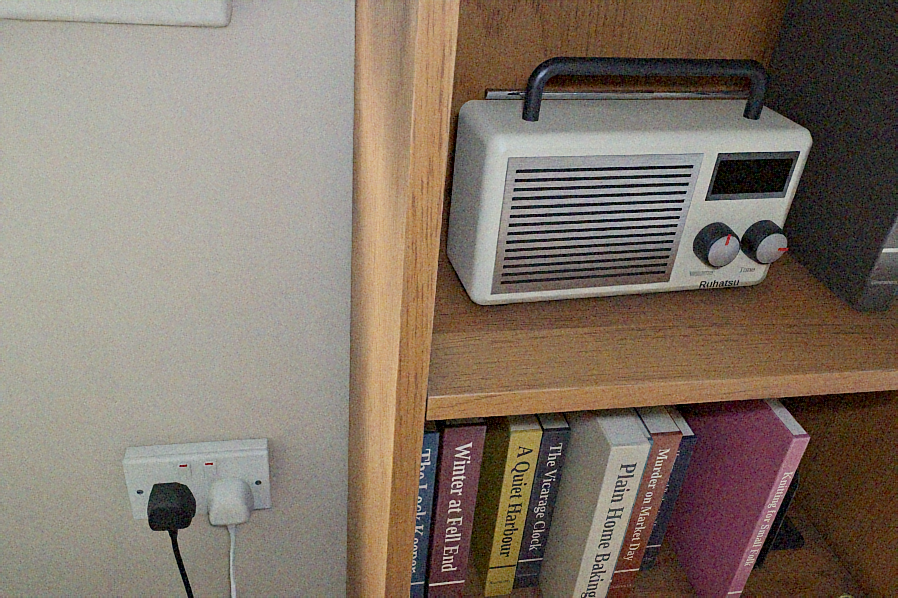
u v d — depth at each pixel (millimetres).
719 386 472
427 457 606
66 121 609
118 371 743
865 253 542
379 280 486
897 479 729
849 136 553
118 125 618
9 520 817
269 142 649
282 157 659
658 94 521
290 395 798
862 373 491
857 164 546
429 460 608
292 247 707
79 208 649
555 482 673
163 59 598
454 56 331
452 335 486
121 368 742
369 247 540
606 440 577
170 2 545
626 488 595
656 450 638
